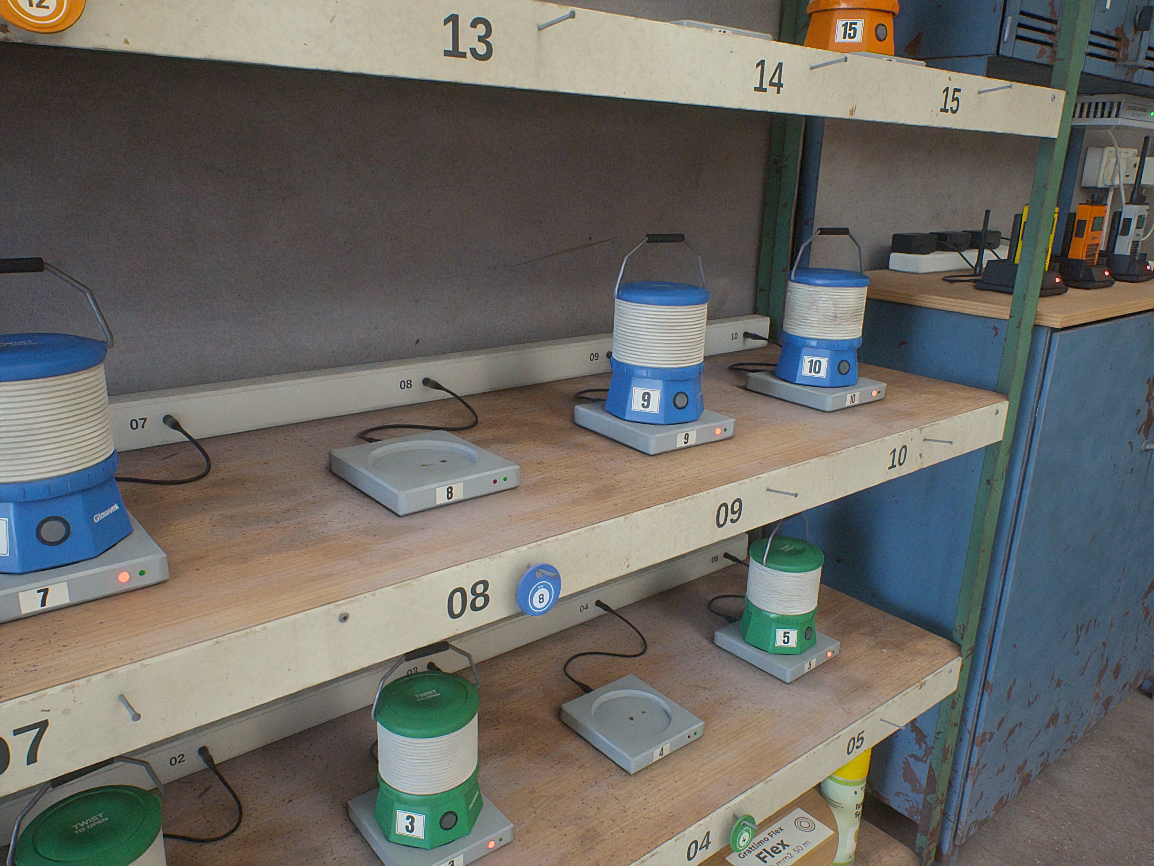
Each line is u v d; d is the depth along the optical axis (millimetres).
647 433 817
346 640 545
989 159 1689
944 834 1326
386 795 798
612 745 936
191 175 797
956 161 1615
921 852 1300
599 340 1109
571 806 874
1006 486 1168
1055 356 1098
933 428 961
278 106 830
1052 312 1087
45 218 735
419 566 586
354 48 458
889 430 927
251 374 877
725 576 1371
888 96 762
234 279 844
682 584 1340
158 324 811
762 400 1027
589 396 1017
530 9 518
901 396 1067
